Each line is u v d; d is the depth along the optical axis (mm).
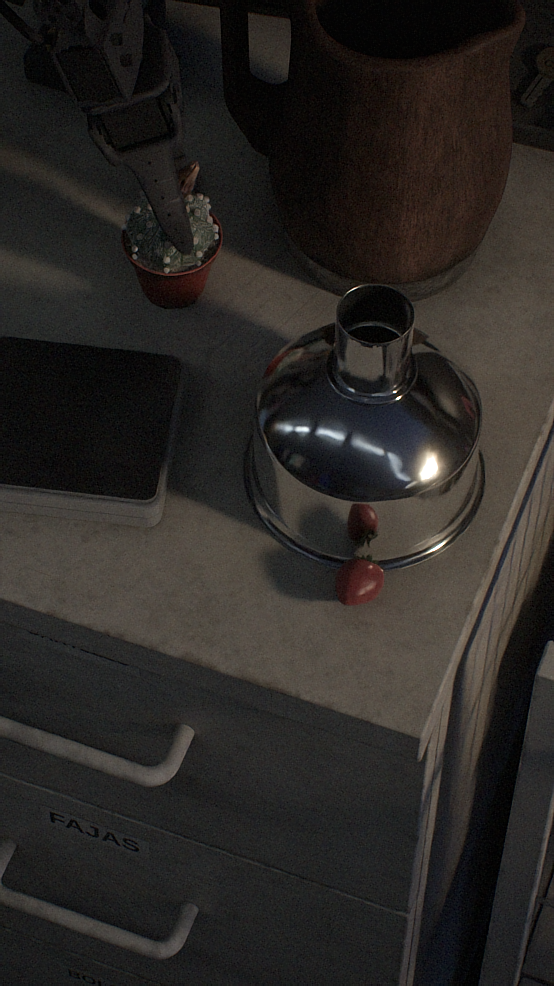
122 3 1232
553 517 1535
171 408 1300
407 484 1226
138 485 1271
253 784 1357
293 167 1313
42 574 1264
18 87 1464
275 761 1329
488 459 1310
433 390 1237
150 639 1242
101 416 1296
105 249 1392
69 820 1474
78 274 1381
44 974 1668
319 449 1228
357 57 1235
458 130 1269
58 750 1326
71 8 1194
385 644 1242
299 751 1311
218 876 1459
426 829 1368
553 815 1359
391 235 1307
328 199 1303
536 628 1657
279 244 1396
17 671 1357
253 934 1502
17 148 1436
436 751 1300
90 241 1395
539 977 1530
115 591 1259
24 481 1271
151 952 1483
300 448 1232
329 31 1323
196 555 1272
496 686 1507
